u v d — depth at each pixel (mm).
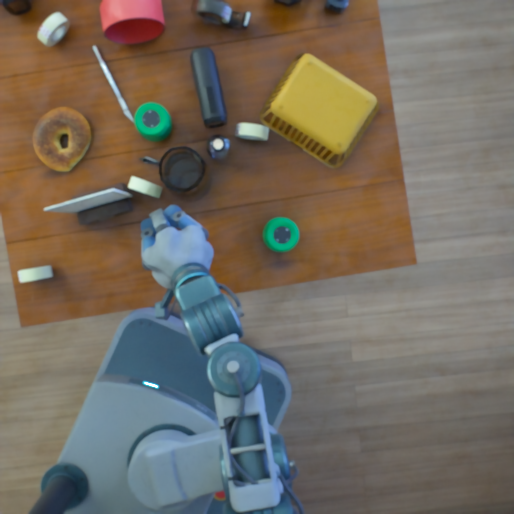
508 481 2049
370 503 2048
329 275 1274
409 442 2041
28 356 2018
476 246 2017
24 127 1256
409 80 1994
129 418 1388
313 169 1265
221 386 950
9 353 2017
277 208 1268
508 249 2019
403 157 2004
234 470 965
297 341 2024
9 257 1266
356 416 2036
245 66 1256
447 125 2001
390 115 1262
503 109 2001
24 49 1250
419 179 2007
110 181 1262
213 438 1312
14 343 2016
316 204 1268
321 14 1253
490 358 2032
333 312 2022
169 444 1314
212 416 1422
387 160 1266
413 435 2040
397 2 1984
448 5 1986
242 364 955
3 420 2025
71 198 1263
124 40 1238
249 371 953
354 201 1269
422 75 1994
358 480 2044
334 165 1258
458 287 2022
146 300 1273
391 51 1990
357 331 2025
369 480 2045
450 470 2046
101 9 1178
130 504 1396
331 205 1268
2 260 2005
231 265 1271
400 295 2021
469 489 2049
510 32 1991
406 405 2036
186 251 1073
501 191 2011
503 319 2028
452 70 1994
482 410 2039
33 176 1260
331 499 2046
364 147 1264
